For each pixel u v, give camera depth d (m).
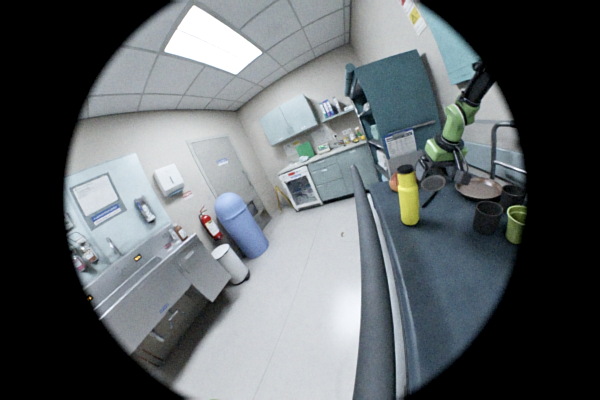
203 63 1.080
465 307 0.141
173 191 1.375
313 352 0.621
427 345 0.133
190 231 1.532
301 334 0.772
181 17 0.454
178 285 0.809
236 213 1.790
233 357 0.684
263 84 2.264
